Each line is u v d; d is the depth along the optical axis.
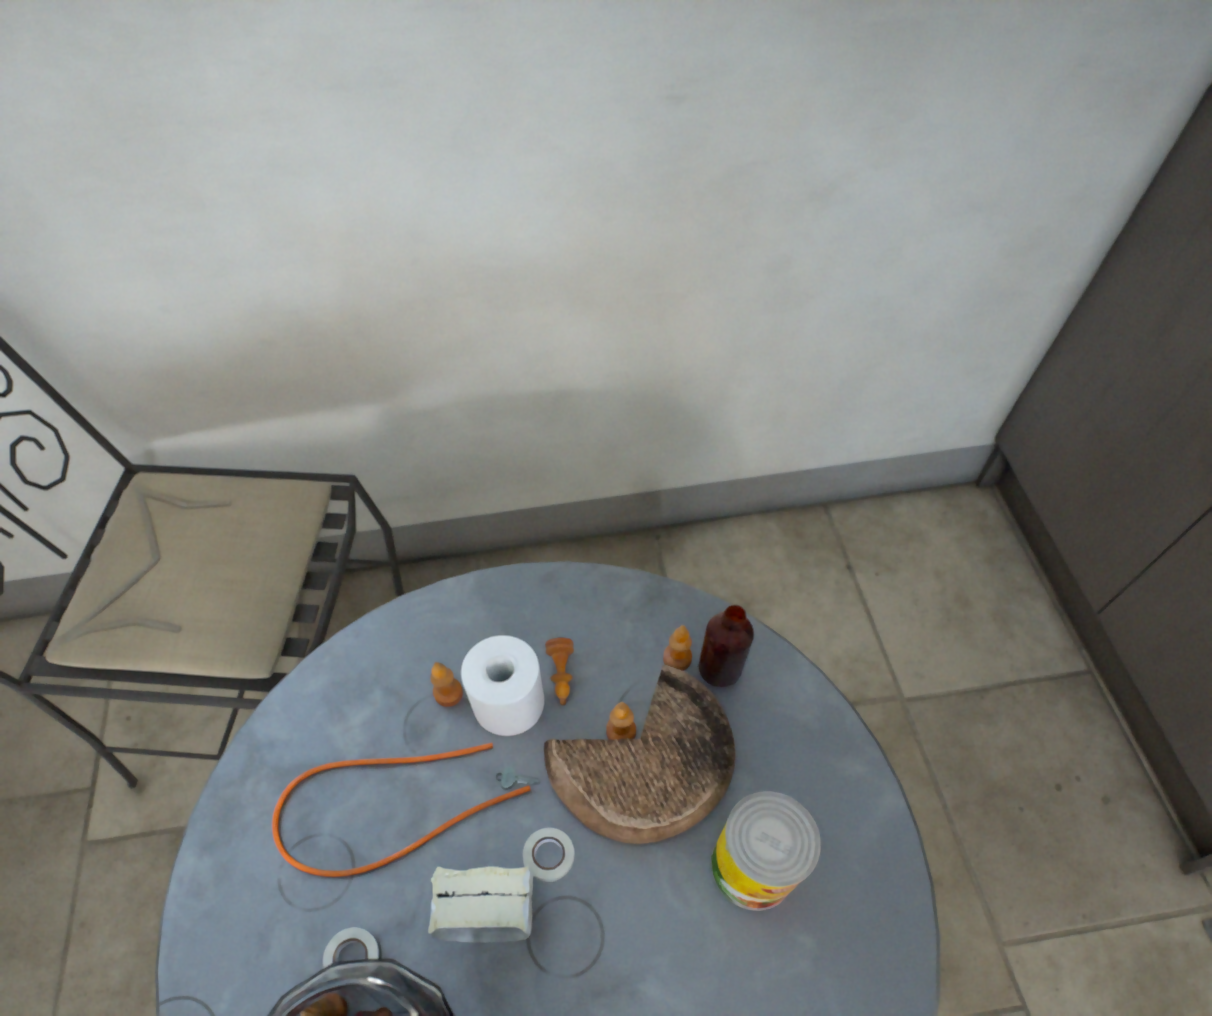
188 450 1.410
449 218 1.113
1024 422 1.622
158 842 1.485
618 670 0.802
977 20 0.994
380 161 1.031
